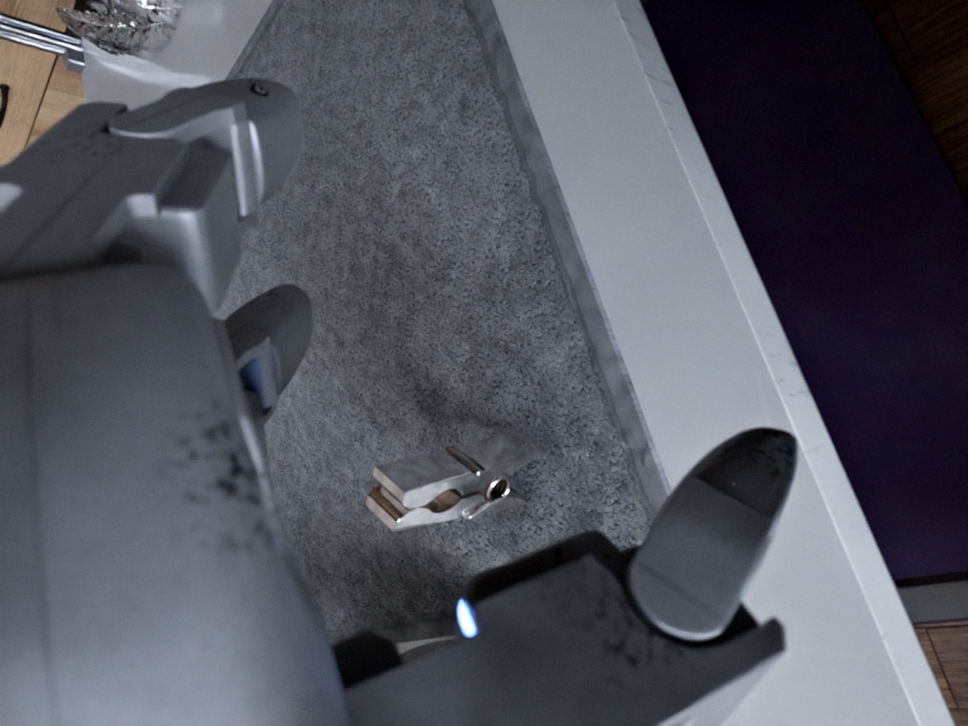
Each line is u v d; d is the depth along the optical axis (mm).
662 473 229
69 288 66
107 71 672
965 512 782
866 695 187
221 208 103
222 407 63
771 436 114
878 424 845
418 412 320
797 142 910
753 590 209
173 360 62
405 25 322
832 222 880
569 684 71
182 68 532
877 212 842
